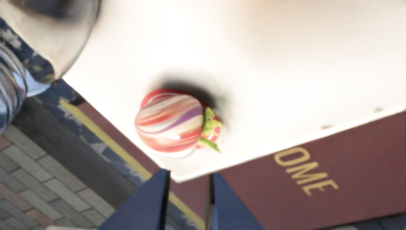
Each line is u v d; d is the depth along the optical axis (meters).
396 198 1.477
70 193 2.025
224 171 1.625
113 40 0.329
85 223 2.169
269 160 1.523
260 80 0.316
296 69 0.302
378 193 1.484
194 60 0.321
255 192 1.655
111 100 0.372
